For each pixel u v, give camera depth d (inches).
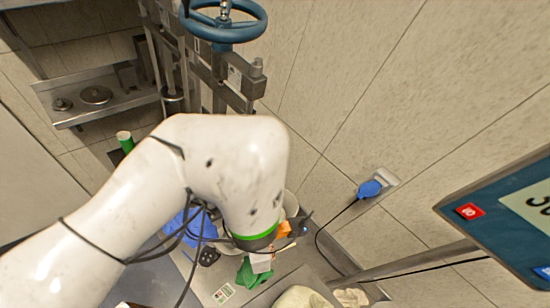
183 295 11.85
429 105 13.80
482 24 10.66
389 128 16.31
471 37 11.13
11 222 45.73
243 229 9.26
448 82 12.60
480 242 10.88
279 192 7.37
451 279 18.36
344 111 18.41
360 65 15.74
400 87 14.52
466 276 17.26
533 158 8.18
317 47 17.52
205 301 25.52
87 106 30.83
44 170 40.51
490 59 11.00
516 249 9.88
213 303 25.48
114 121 41.62
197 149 6.87
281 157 5.81
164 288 59.95
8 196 40.77
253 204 7.23
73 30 28.66
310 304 19.91
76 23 28.29
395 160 17.12
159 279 60.95
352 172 20.80
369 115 16.97
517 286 14.91
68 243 6.88
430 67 12.89
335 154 21.31
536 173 8.27
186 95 24.05
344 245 27.03
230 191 6.79
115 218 7.59
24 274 6.29
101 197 7.49
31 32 26.80
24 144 35.17
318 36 17.03
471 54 11.41
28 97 31.71
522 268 10.05
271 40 20.58
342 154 20.68
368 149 18.41
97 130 41.23
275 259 28.46
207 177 7.12
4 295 6.08
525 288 14.61
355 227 24.05
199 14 14.07
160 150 7.63
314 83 19.30
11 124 32.10
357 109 17.47
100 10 28.52
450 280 18.47
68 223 7.10
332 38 16.31
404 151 16.28
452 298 19.15
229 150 5.95
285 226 12.40
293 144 25.23
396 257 21.70
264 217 8.30
